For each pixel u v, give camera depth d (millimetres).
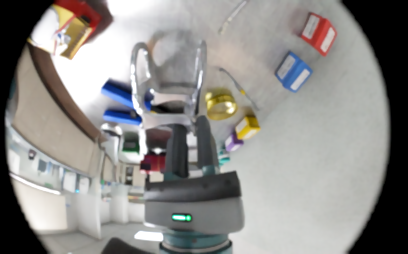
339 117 100
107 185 2931
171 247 55
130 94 187
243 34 114
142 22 89
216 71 172
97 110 208
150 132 323
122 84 168
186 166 138
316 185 140
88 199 1466
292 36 98
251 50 136
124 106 217
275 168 284
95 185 1695
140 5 67
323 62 111
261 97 230
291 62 127
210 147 114
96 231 1130
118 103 206
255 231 297
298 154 209
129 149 349
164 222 75
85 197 1457
